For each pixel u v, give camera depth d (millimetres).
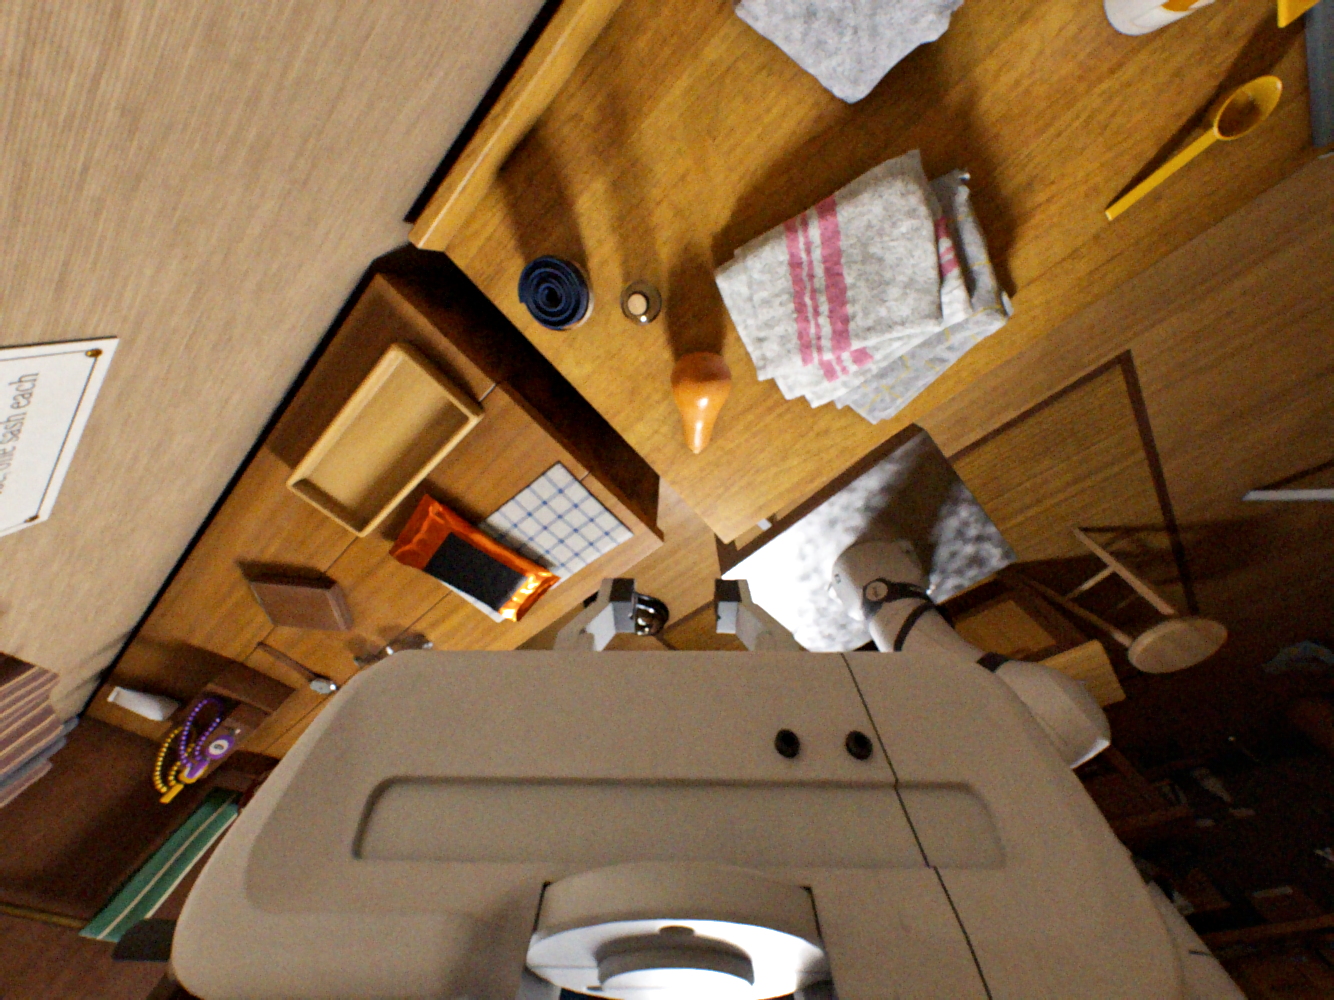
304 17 184
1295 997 1700
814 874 77
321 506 464
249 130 203
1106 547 1596
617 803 90
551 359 446
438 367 404
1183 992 65
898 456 663
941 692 111
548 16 297
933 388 456
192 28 159
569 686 114
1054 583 1695
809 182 364
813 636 885
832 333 374
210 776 802
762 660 121
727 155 355
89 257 192
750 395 463
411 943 63
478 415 411
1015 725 102
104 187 176
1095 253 388
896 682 113
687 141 350
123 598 508
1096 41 316
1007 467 1424
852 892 75
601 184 367
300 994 60
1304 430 1340
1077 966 67
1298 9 250
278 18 177
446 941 63
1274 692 2042
